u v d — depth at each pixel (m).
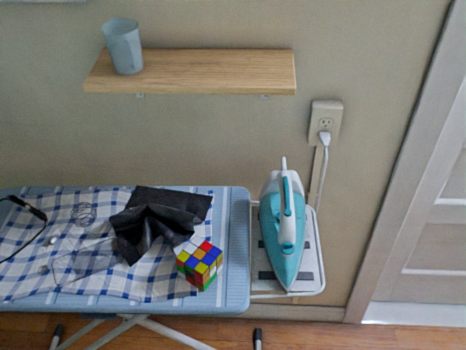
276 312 1.723
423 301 1.787
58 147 1.148
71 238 1.006
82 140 1.125
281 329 1.739
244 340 1.710
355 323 1.746
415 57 0.899
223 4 0.840
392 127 1.036
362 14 0.839
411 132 1.018
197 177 1.202
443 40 0.847
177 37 0.897
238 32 0.881
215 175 1.192
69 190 1.121
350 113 1.013
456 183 1.292
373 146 1.083
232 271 0.932
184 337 1.393
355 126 1.040
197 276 0.864
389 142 1.071
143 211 0.975
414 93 0.964
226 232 1.009
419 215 1.390
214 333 1.734
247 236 1.001
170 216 0.956
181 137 1.098
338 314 1.705
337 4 0.828
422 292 1.735
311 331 1.730
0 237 1.013
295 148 1.103
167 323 1.769
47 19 0.884
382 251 1.374
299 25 0.863
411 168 1.103
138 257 0.936
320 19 0.851
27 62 0.961
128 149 1.139
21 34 0.912
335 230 1.341
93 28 0.893
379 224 1.276
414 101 0.979
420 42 0.875
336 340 1.701
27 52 0.943
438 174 1.253
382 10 0.831
